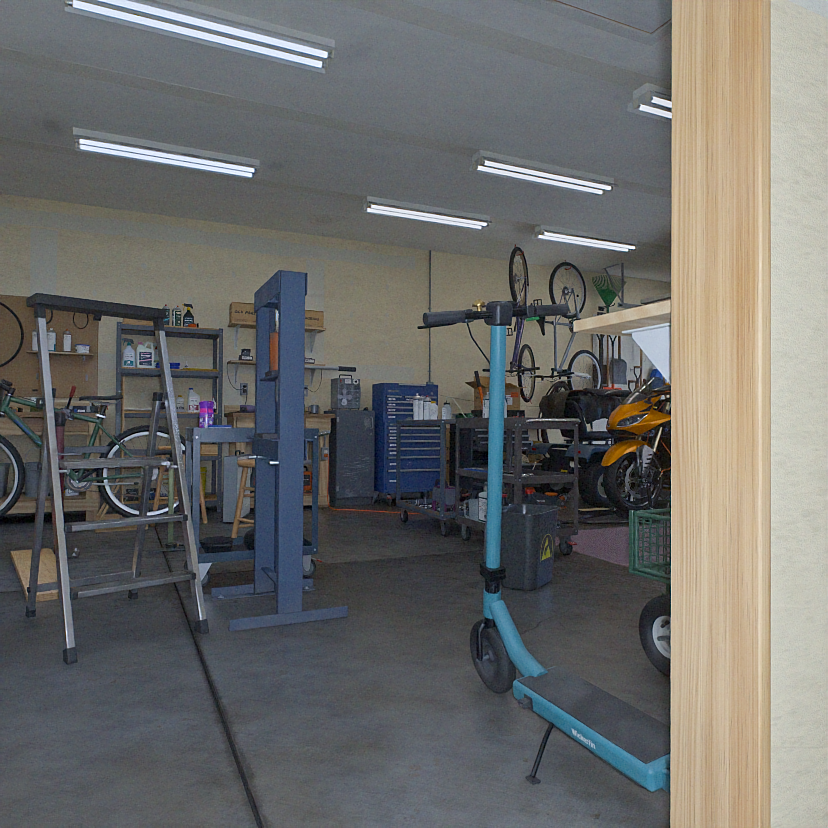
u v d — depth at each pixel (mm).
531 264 7718
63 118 4097
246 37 3067
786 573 731
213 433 3104
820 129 763
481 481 6246
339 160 4722
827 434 764
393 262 6965
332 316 6673
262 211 5868
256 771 1475
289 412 2575
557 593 3056
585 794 1392
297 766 1498
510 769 1491
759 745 707
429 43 3265
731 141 747
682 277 810
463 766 1503
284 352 2568
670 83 3629
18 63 3470
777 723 723
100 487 4206
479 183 5153
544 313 1710
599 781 1443
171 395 2705
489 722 1726
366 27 3137
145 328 5541
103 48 3328
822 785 755
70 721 1716
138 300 5899
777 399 727
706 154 779
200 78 3611
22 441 5508
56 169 4925
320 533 4687
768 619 712
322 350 6624
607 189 5008
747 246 727
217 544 3184
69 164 4828
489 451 1754
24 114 4047
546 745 1604
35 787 1405
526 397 7089
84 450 3806
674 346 821
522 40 3232
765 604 710
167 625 2534
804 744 742
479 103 3871
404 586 3169
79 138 4276
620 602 2908
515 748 1588
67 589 2193
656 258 7422
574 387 7971
